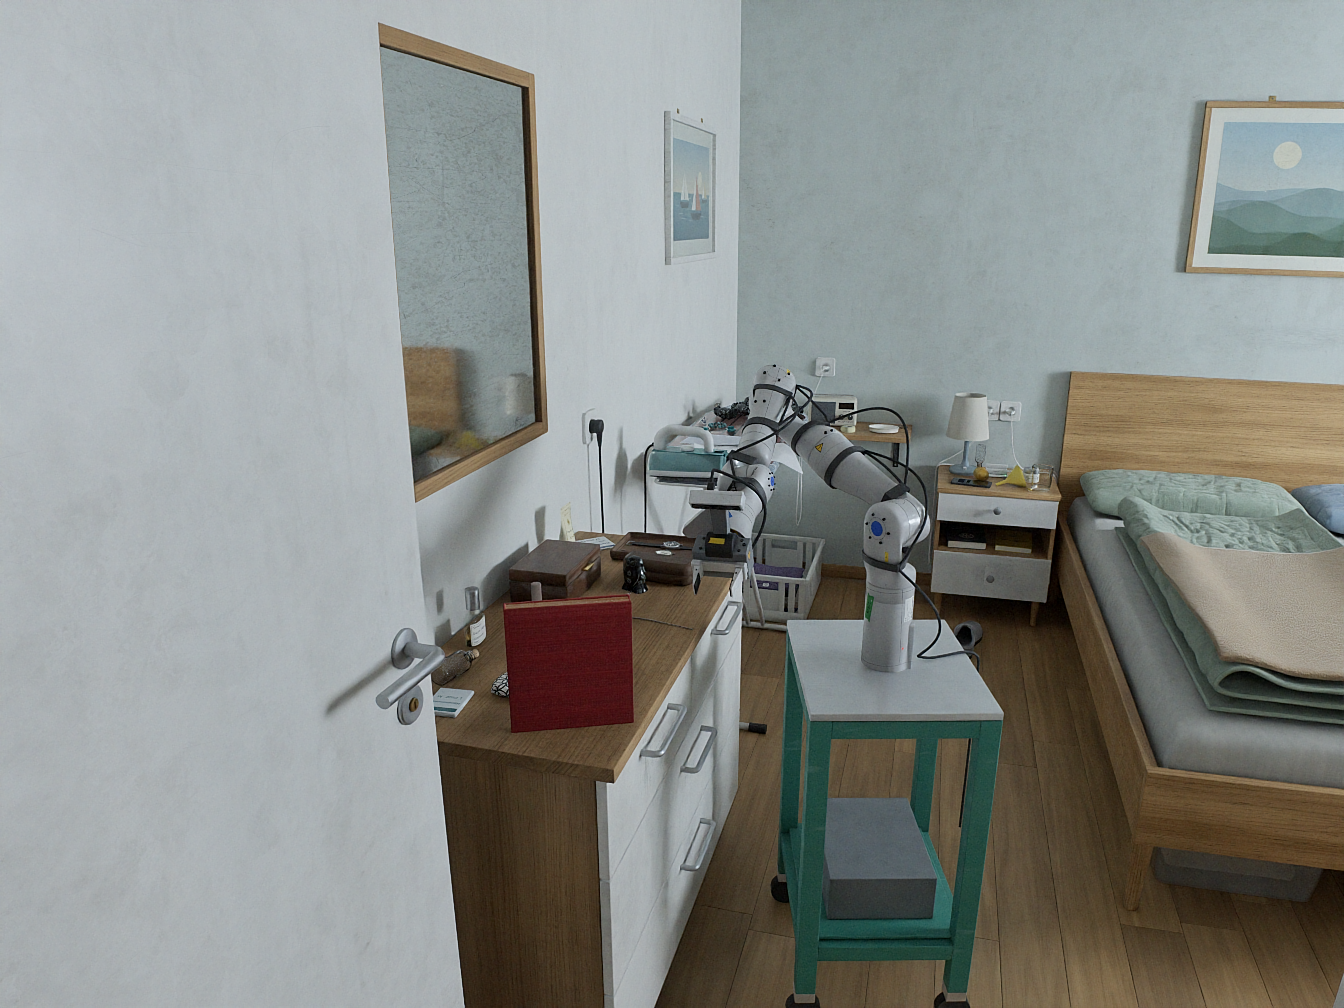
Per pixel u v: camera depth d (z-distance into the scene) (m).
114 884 0.761
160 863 0.808
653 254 2.822
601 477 2.430
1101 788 2.643
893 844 1.920
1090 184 3.521
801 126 3.748
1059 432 3.814
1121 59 3.371
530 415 2.025
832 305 3.919
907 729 1.649
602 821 1.392
